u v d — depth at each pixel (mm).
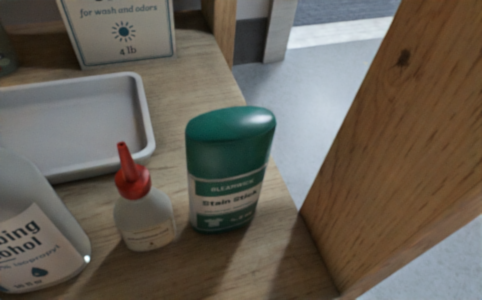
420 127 153
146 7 387
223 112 204
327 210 258
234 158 204
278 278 270
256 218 305
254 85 653
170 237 274
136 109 379
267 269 274
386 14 893
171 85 420
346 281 251
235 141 191
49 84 360
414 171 162
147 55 438
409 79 154
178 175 330
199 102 403
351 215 226
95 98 385
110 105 382
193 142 191
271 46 671
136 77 379
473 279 426
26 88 354
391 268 221
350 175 217
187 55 465
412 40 148
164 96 405
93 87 378
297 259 282
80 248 246
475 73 123
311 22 834
